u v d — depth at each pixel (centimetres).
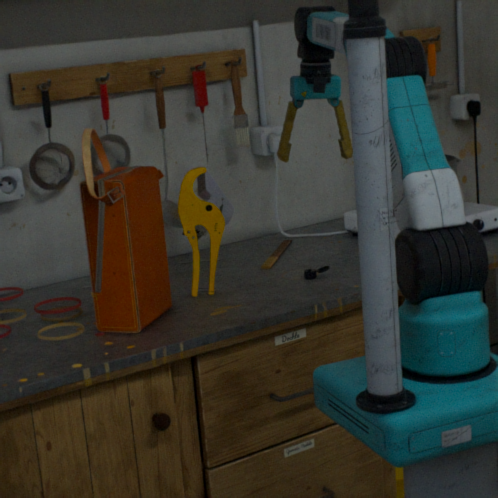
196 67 236.4
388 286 142.0
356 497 212.0
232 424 191.6
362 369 162.2
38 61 220.9
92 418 175.1
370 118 136.5
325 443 205.1
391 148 159.9
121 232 183.2
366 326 144.6
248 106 252.4
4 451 167.0
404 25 276.4
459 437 145.6
